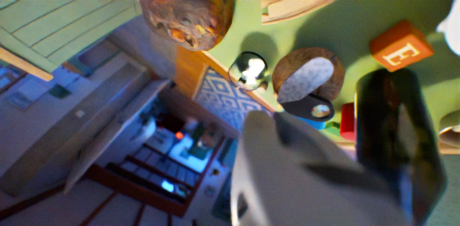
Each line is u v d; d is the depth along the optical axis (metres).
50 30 0.515
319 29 0.187
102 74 1.924
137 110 1.843
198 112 3.105
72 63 1.461
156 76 2.379
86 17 0.617
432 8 0.117
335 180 0.055
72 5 0.531
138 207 2.477
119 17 0.785
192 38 0.209
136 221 1.978
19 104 1.416
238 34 0.259
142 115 3.363
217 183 3.547
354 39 0.175
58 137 1.536
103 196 2.194
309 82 0.146
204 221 3.167
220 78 1.399
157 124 4.692
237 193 0.083
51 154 1.468
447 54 0.136
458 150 0.205
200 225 3.104
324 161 0.070
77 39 0.645
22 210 1.170
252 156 0.064
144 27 1.280
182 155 7.777
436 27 0.125
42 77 0.581
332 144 0.077
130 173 3.898
